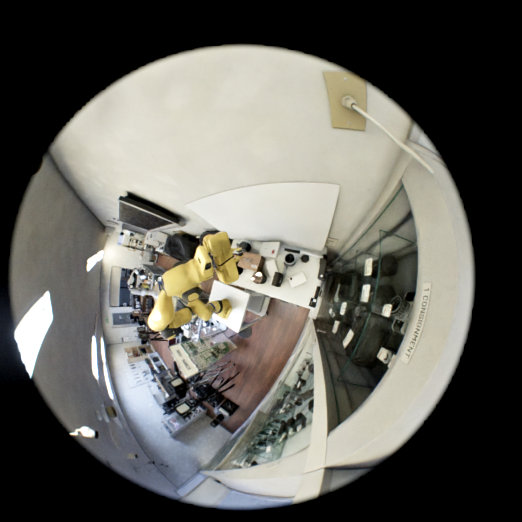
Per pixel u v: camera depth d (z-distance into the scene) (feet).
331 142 0.342
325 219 1.261
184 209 2.289
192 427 5.361
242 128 0.455
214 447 3.642
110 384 4.324
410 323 0.179
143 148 0.538
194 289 1.273
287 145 0.531
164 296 1.542
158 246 6.157
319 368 1.138
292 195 1.126
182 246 4.510
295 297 2.444
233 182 1.207
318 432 0.292
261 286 2.889
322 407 0.512
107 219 3.671
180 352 3.266
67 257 1.255
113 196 1.473
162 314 1.447
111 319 10.645
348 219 1.073
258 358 6.087
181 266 1.131
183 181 1.260
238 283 3.233
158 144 0.548
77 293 2.269
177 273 1.077
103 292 9.406
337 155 0.418
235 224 2.469
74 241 1.551
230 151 0.719
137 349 12.341
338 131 0.233
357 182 0.533
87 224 2.326
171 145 0.601
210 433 5.209
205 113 0.313
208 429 5.648
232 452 1.422
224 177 1.132
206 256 1.064
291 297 2.490
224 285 3.934
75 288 2.060
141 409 4.742
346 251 1.693
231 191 1.394
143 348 13.129
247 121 0.386
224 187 1.345
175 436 3.650
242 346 6.725
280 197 1.241
